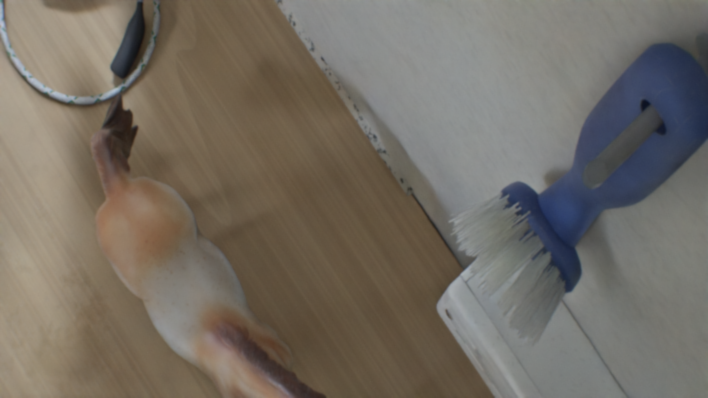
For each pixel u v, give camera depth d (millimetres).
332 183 867
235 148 869
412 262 862
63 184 865
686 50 344
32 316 855
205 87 874
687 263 447
